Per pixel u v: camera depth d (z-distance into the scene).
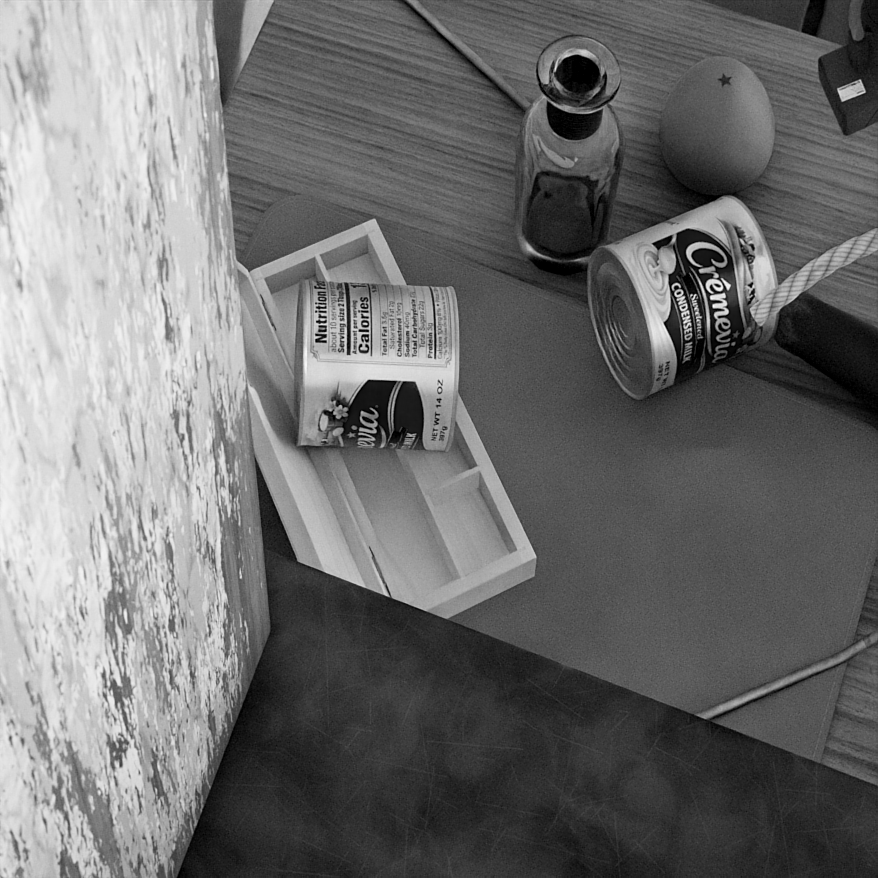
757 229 1.100
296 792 0.749
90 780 0.590
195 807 0.730
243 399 0.653
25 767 0.528
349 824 0.743
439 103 1.249
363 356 1.029
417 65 1.265
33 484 0.481
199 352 0.590
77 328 0.484
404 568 1.073
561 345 1.153
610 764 0.757
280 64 1.263
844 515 1.099
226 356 0.620
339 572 1.018
